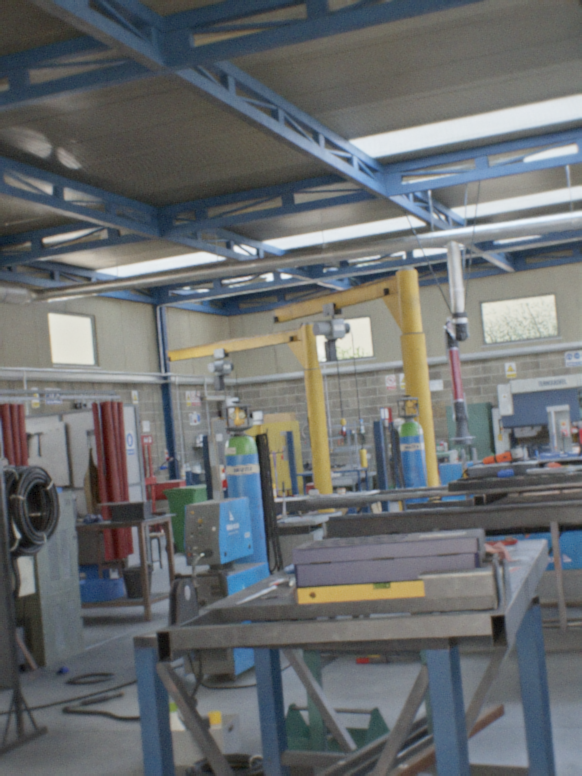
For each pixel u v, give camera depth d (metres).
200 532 8.085
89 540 15.565
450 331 17.410
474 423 24.897
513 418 24.083
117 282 18.314
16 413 12.766
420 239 16.817
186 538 8.114
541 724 4.618
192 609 4.166
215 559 8.041
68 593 9.661
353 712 5.794
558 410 19.267
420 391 14.010
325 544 4.377
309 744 5.800
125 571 11.401
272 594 4.582
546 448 23.867
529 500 9.223
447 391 25.615
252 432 22.821
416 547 4.244
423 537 4.338
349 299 15.215
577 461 9.202
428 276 25.789
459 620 3.717
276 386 26.847
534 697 4.630
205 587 8.004
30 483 8.405
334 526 8.975
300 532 11.241
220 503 8.107
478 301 25.443
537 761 4.628
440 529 8.720
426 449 13.987
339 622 3.809
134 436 15.242
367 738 5.662
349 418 26.304
